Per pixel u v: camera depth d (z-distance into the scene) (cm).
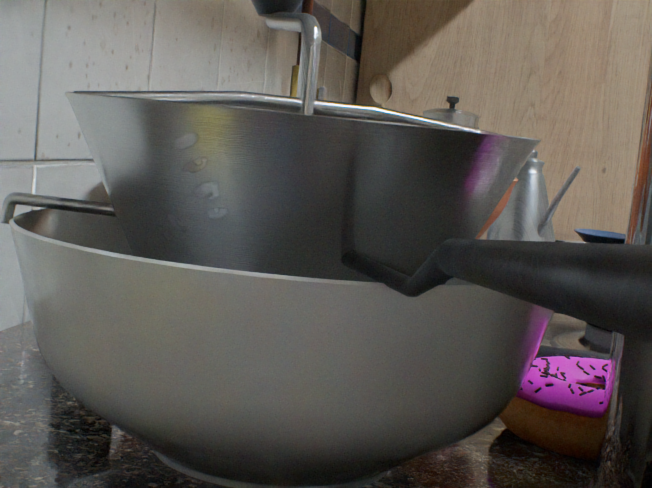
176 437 35.6
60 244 34.8
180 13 91.0
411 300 32.8
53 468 39.7
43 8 64.9
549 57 188.3
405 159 34.6
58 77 68.2
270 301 32.2
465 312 34.1
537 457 47.3
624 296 18.9
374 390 33.9
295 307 32.2
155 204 37.1
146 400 34.8
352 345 32.9
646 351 32.9
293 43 138.4
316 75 42.5
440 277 28.6
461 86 191.7
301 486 39.4
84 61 72.0
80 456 41.3
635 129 186.6
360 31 195.5
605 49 186.3
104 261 33.5
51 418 46.0
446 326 33.9
